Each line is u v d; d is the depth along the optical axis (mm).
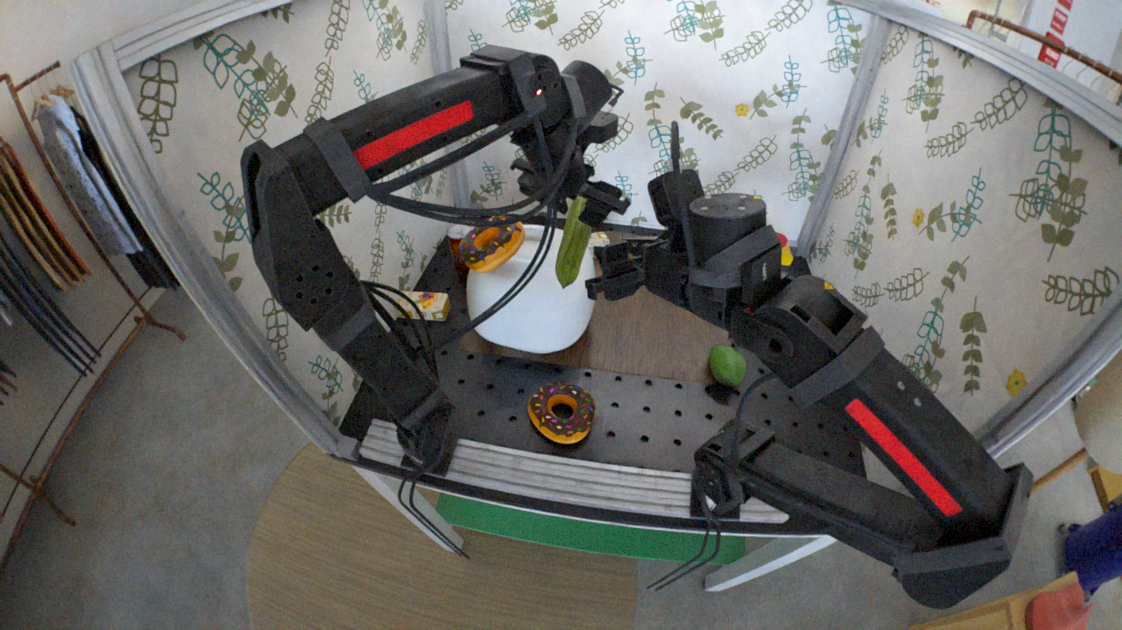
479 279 617
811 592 1010
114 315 1616
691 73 691
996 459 1211
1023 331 277
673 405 645
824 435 593
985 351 334
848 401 256
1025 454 1192
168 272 1635
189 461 1262
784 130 728
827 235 796
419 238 825
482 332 663
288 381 450
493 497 544
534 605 1039
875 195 605
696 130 774
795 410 629
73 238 1279
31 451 1001
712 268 314
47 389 1148
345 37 465
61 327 1002
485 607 1030
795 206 845
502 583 1083
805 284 293
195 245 294
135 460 1216
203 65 270
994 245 327
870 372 244
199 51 259
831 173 739
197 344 1691
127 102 189
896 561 236
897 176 535
